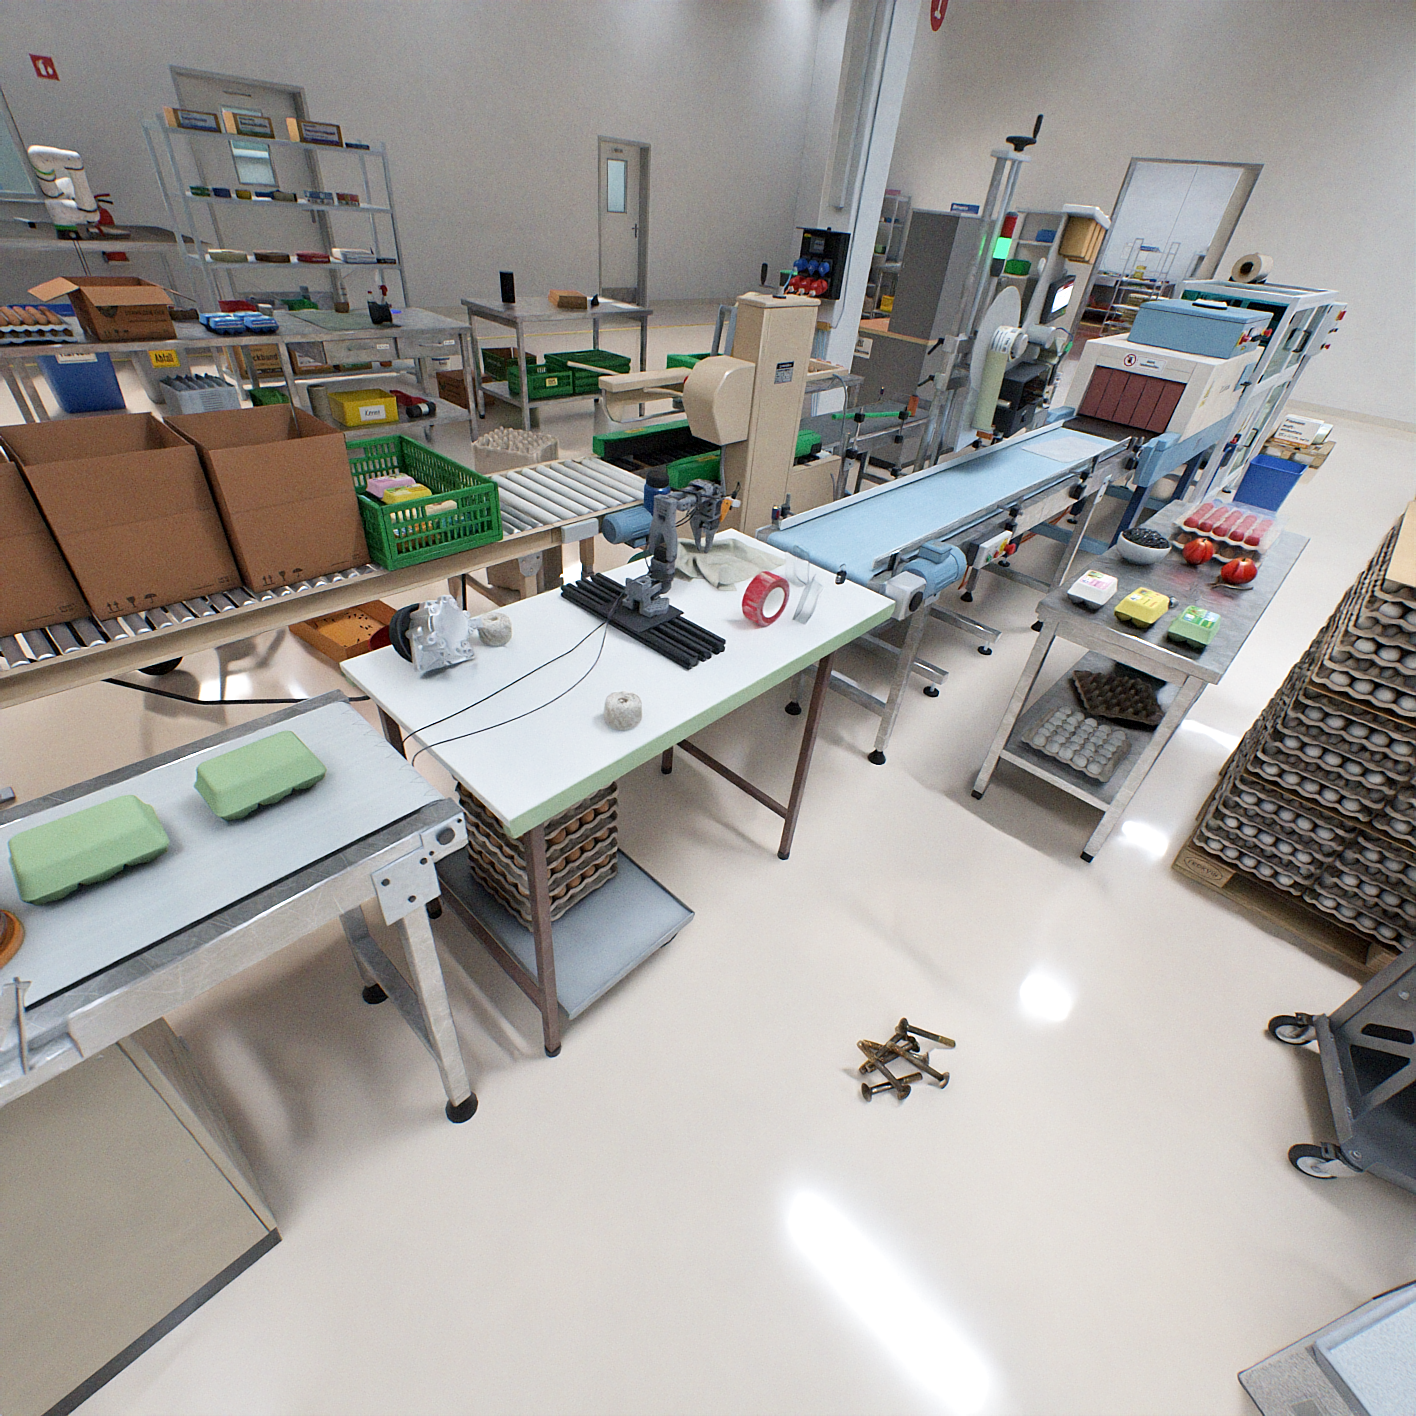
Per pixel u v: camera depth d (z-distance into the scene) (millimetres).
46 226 6036
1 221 6007
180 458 1717
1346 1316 1377
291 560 1960
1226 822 2145
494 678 1431
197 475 1758
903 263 4928
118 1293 1090
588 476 2982
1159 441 3410
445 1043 1365
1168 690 2799
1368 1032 1776
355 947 1592
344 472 1955
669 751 2444
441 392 5982
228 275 7539
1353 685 1816
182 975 874
